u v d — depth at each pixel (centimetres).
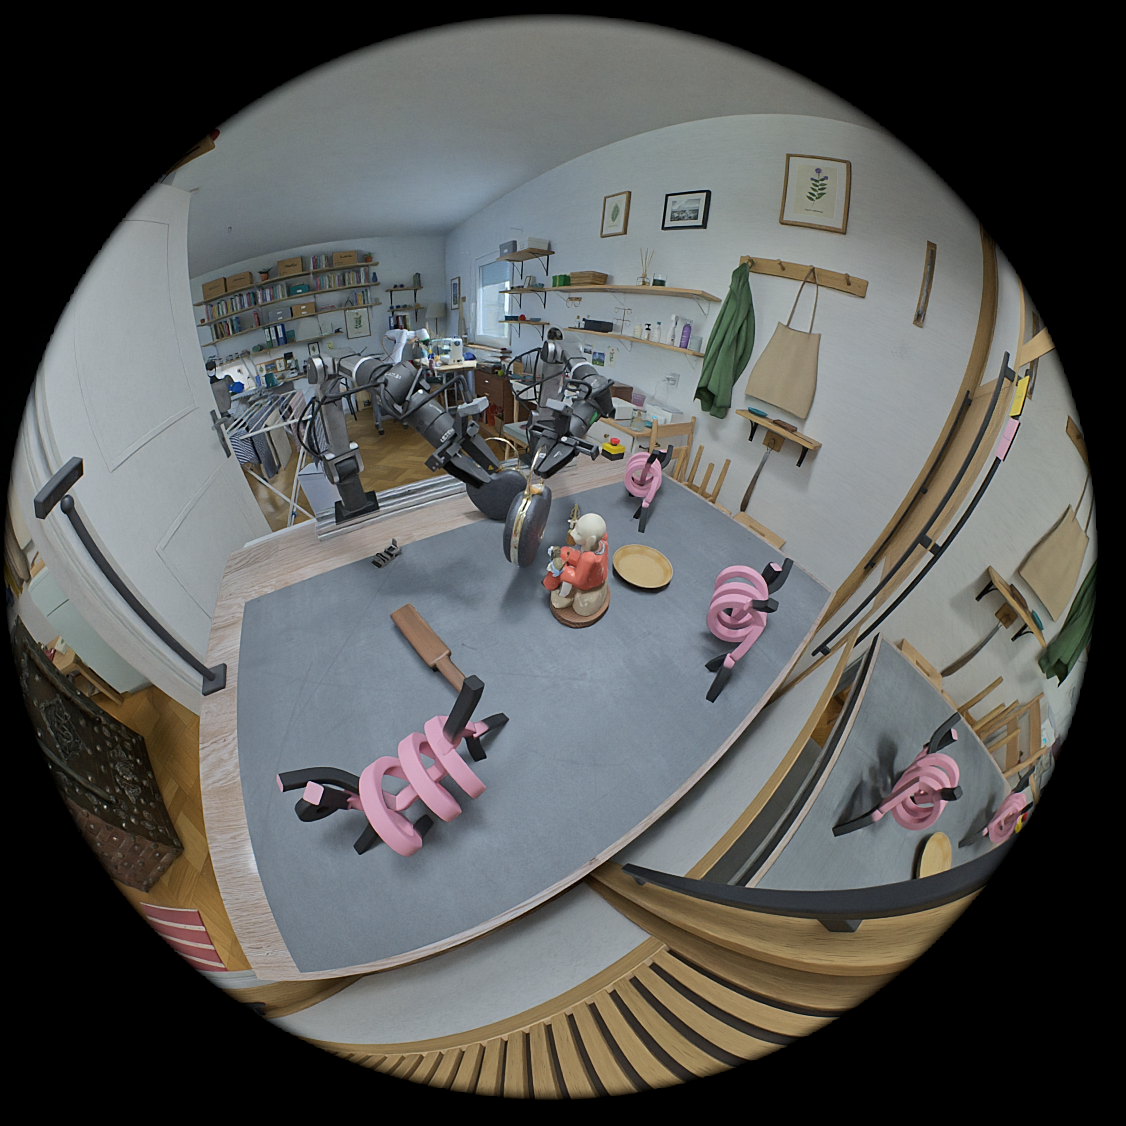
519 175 158.8
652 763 41.1
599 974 17.5
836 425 101.1
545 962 25.6
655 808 35.8
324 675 46.6
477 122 79.2
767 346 108.7
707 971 11.4
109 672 58.9
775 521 144.4
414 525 81.1
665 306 147.4
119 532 32.1
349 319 348.9
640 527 85.0
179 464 55.8
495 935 45.7
